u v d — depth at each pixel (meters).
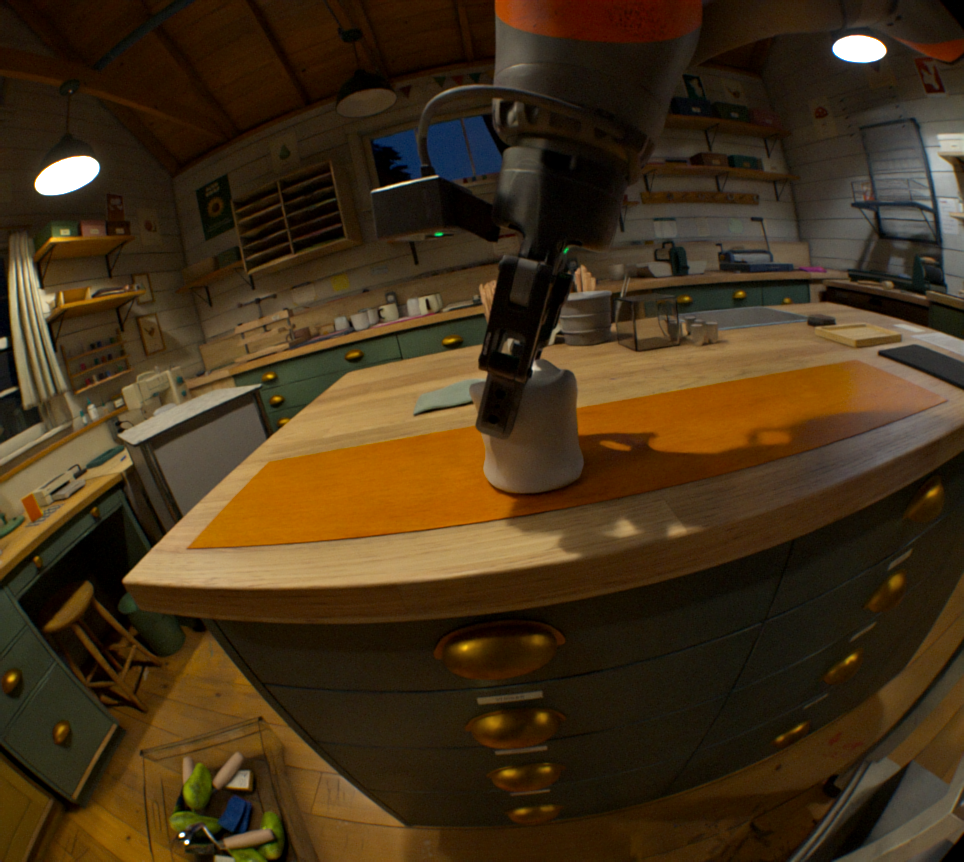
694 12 0.100
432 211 0.201
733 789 0.466
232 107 1.818
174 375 1.722
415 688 0.307
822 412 0.246
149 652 1.101
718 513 0.189
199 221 2.222
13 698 0.426
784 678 0.311
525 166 0.174
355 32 1.239
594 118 0.136
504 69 0.151
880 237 1.129
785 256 1.944
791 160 1.676
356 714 0.337
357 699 0.324
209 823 0.522
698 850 0.369
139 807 0.537
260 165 2.077
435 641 0.279
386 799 0.464
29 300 1.024
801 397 0.282
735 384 0.348
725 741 0.374
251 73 1.611
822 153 1.342
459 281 2.241
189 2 0.686
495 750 0.355
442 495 0.282
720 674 0.296
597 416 0.353
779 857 0.241
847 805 0.186
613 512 0.219
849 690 0.361
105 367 1.611
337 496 0.313
